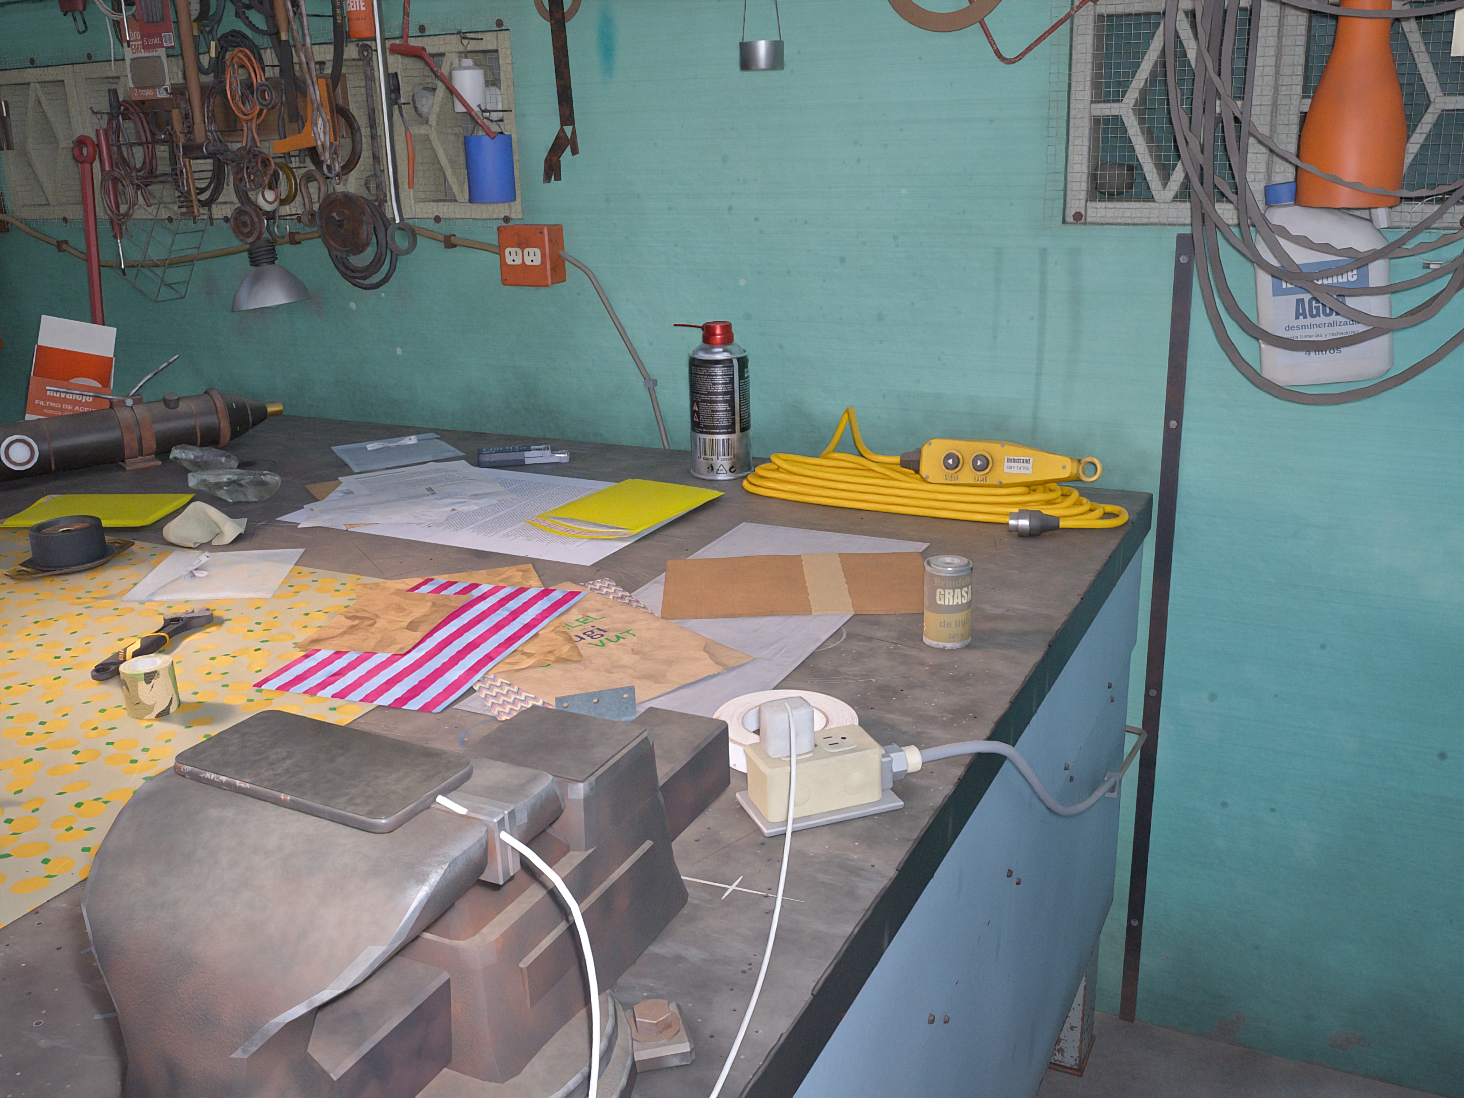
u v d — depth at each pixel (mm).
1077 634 1570
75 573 1782
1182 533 2014
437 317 2517
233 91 2388
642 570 1723
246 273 2700
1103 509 1850
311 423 2636
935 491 1905
